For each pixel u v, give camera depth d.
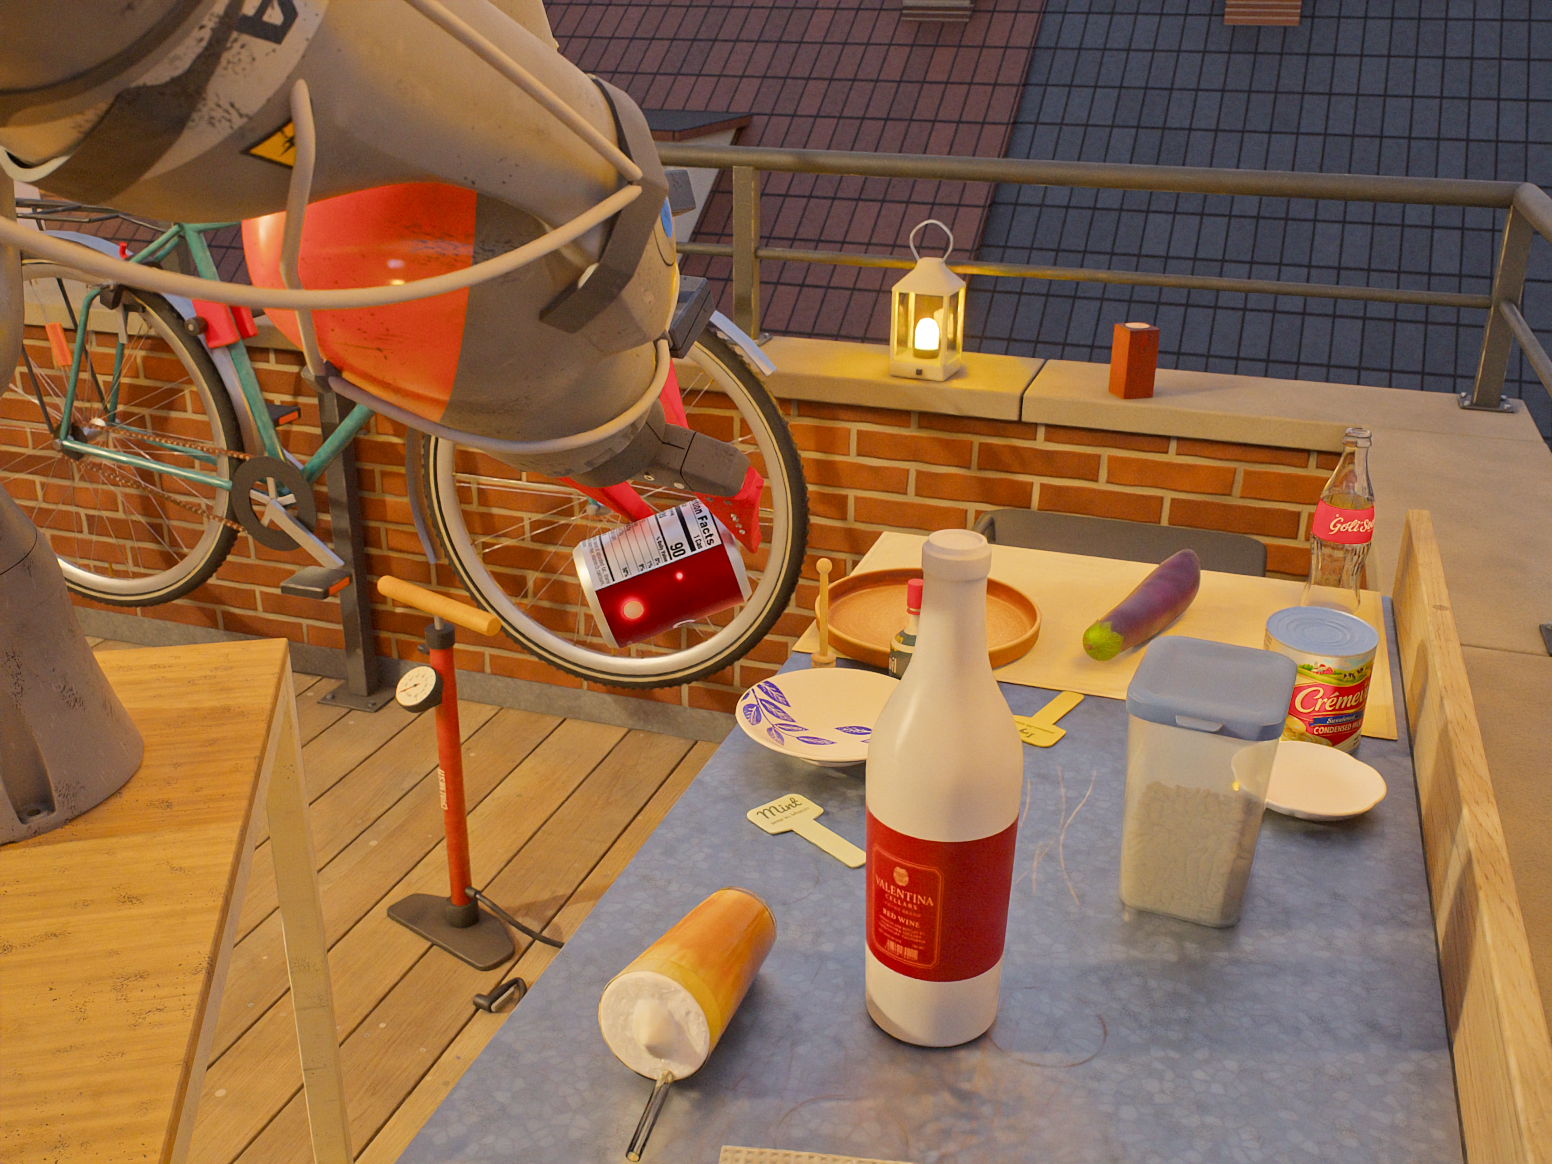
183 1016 0.909
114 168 0.437
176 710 1.288
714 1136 0.740
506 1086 0.772
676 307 0.774
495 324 0.577
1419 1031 0.821
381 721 3.036
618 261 0.564
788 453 2.309
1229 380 2.590
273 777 1.446
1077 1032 0.817
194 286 0.398
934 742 0.735
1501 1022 0.695
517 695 3.082
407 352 0.580
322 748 2.927
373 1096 2.016
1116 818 1.028
